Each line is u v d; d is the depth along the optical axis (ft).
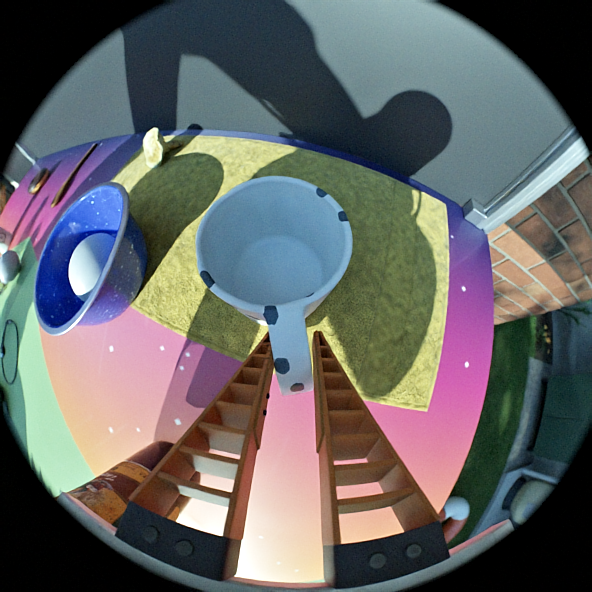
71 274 0.356
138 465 0.265
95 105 0.550
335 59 0.409
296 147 0.798
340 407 0.248
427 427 0.508
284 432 0.493
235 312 0.570
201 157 0.757
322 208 0.420
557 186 0.472
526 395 2.967
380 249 0.663
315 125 0.730
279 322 0.313
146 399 0.479
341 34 0.305
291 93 0.595
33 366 0.402
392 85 0.441
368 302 0.605
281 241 0.618
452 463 0.459
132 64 0.366
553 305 1.315
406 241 0.683
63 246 0.424
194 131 0.852
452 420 0.514
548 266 0.985
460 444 0.483
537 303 1.506
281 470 0.455
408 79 0.392
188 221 0.649
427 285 0.638
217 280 0.382
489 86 0.247
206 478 0.422
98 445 0.384
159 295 0.566
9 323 0.396
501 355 3.246
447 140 0.545
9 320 0.387
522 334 3.483
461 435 0.494
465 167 0.608
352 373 0.542
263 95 0.623
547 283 1.140
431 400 0.536
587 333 2.053
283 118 0.730
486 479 2.254
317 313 0.585
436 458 0.470
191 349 0.542
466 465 2.499
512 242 1.086
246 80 0.553
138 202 0.670
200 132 0.847
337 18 0.246
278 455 0.470
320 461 0.180
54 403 0.384
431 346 0.576
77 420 0.394
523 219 0.859
